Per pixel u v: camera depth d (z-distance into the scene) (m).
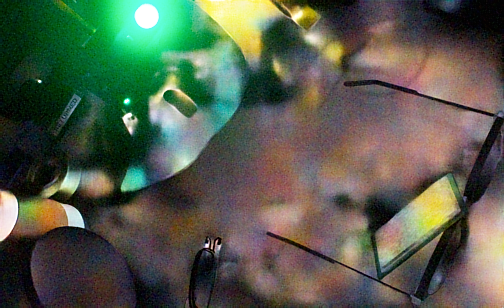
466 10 0.536
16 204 0.570
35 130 0.738
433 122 0.522
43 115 0.707
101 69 0.718
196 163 0.615
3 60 0.781
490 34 0.527
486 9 0.526
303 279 0.523
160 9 0.668
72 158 0.678
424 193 0.485
